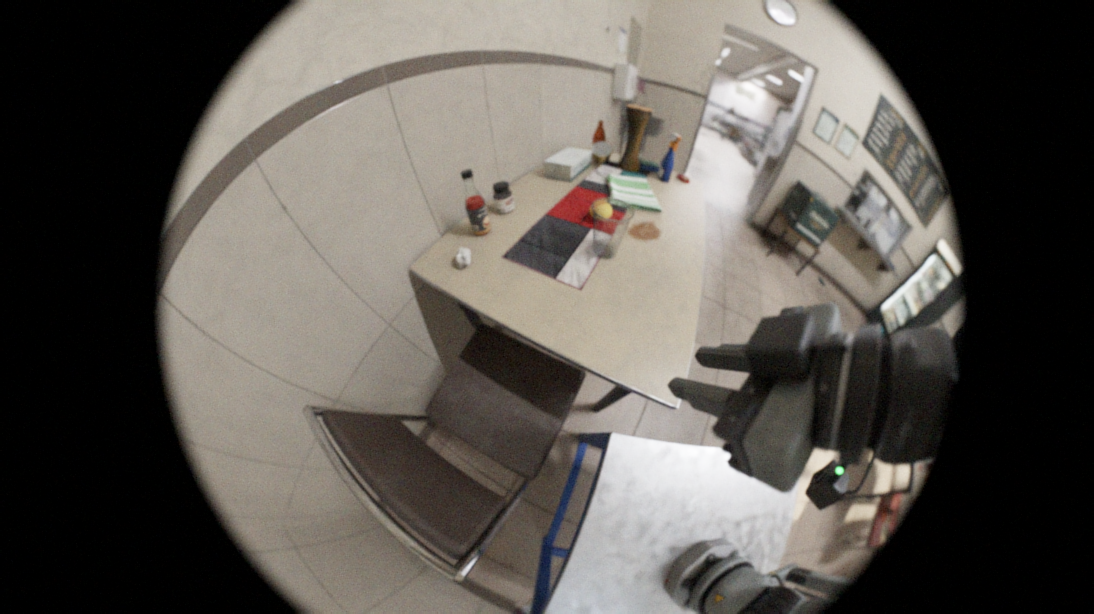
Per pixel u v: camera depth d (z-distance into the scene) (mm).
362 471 181
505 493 768
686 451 334
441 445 873
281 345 220
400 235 462
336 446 379
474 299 460
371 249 398
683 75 1188
